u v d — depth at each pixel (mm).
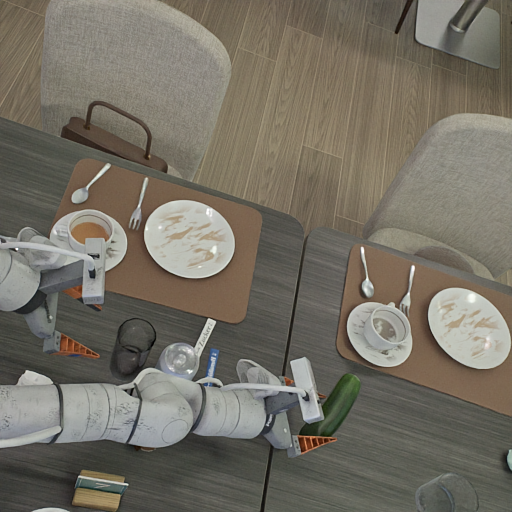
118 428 793
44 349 889
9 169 1293
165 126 1685
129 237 1287
